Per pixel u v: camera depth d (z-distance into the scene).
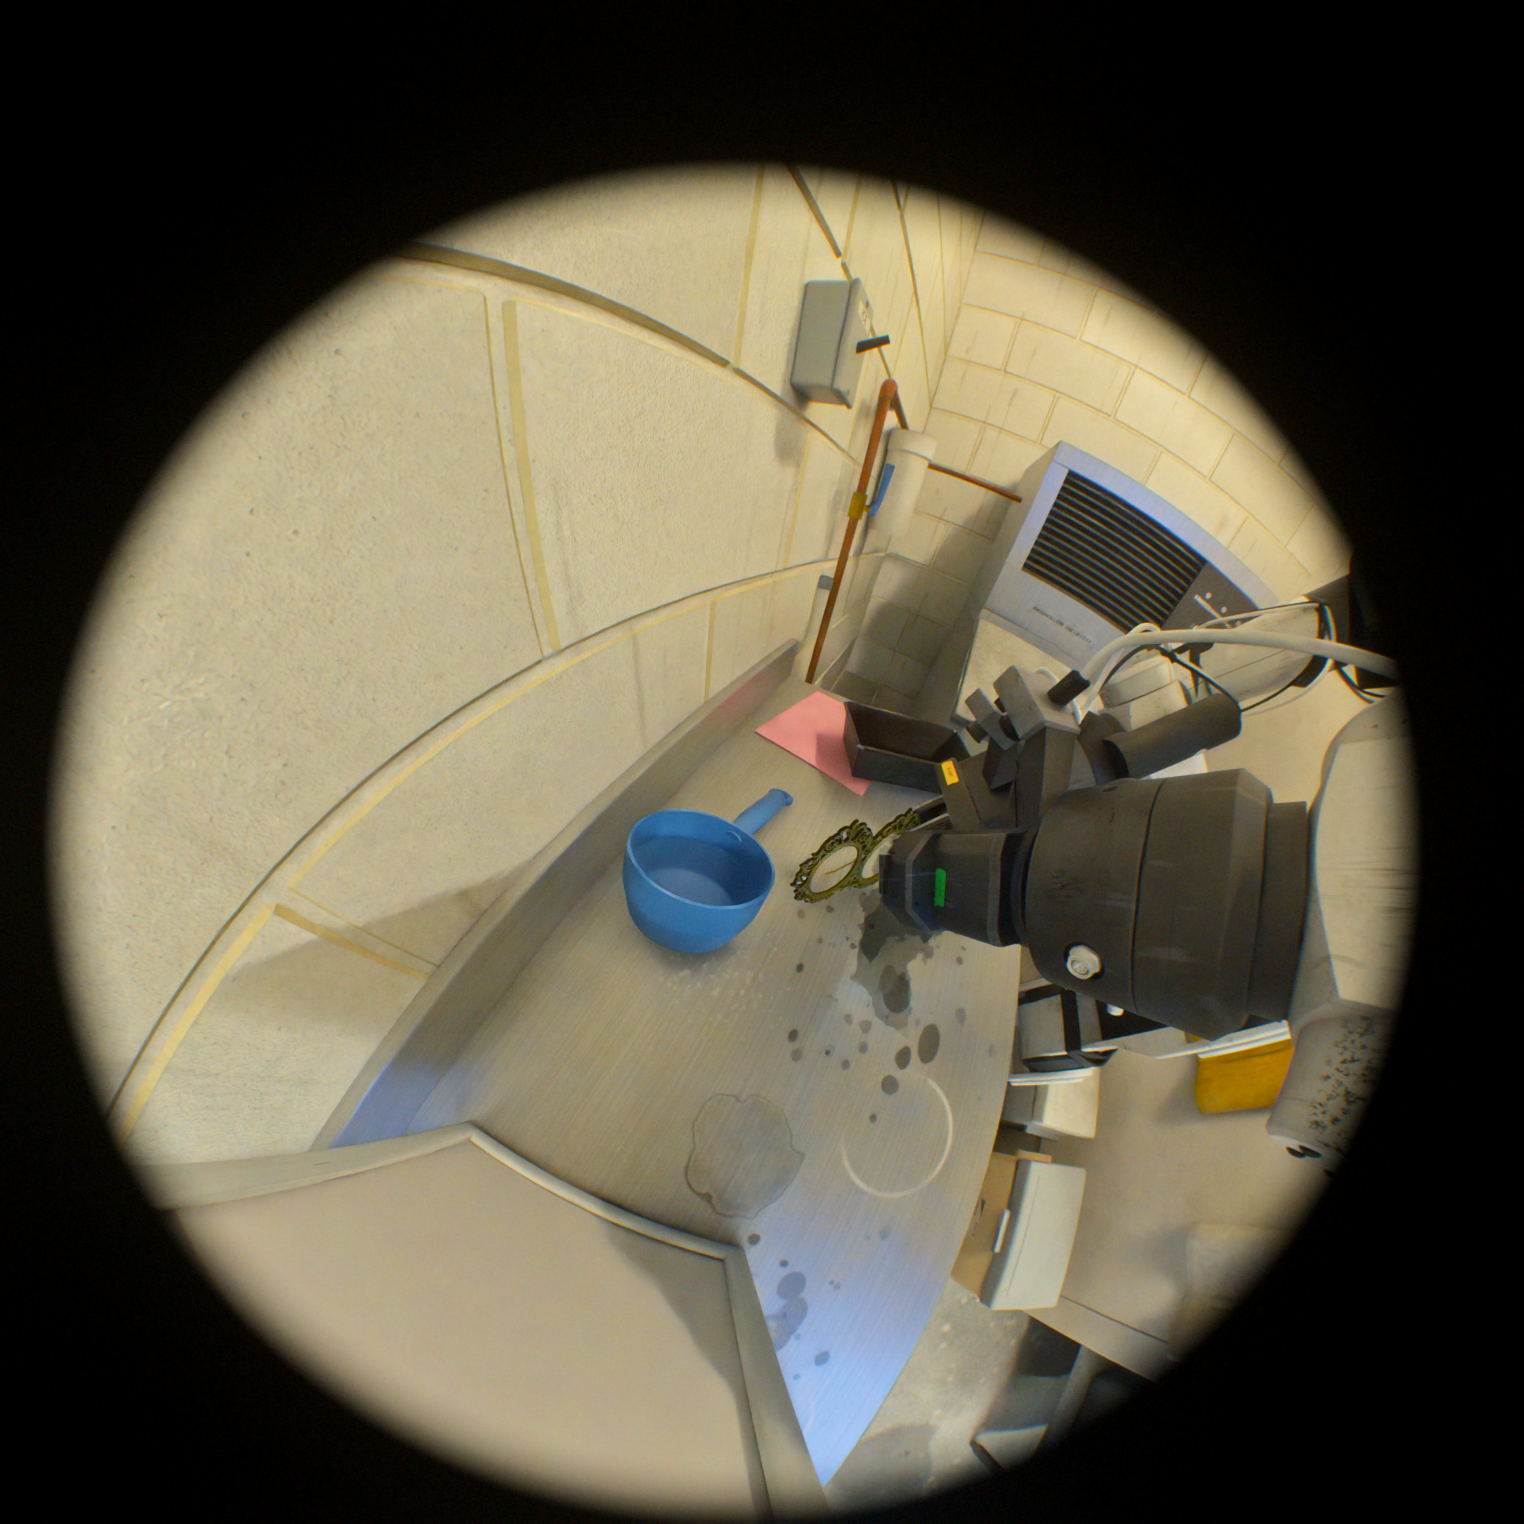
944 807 0.281
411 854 0.149
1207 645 0.154
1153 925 0.052
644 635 0.247
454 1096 0.196
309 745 0.078
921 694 1.307
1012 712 0.121
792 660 0.595
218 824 0.050
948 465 0.689
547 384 0.067
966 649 0.763
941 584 1.041
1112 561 0.425
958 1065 0.257
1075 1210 0.392
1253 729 0.416
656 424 0.123
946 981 0.308
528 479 0.098
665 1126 0.216
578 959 0.287
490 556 0.110
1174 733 0.113
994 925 0.116
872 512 0.405
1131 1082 0.544
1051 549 0.507
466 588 0.110
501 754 0.184
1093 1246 0.310
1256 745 0.406
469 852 0.191
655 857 0.318
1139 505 0.288
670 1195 0.184
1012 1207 0.453
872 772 0.450
